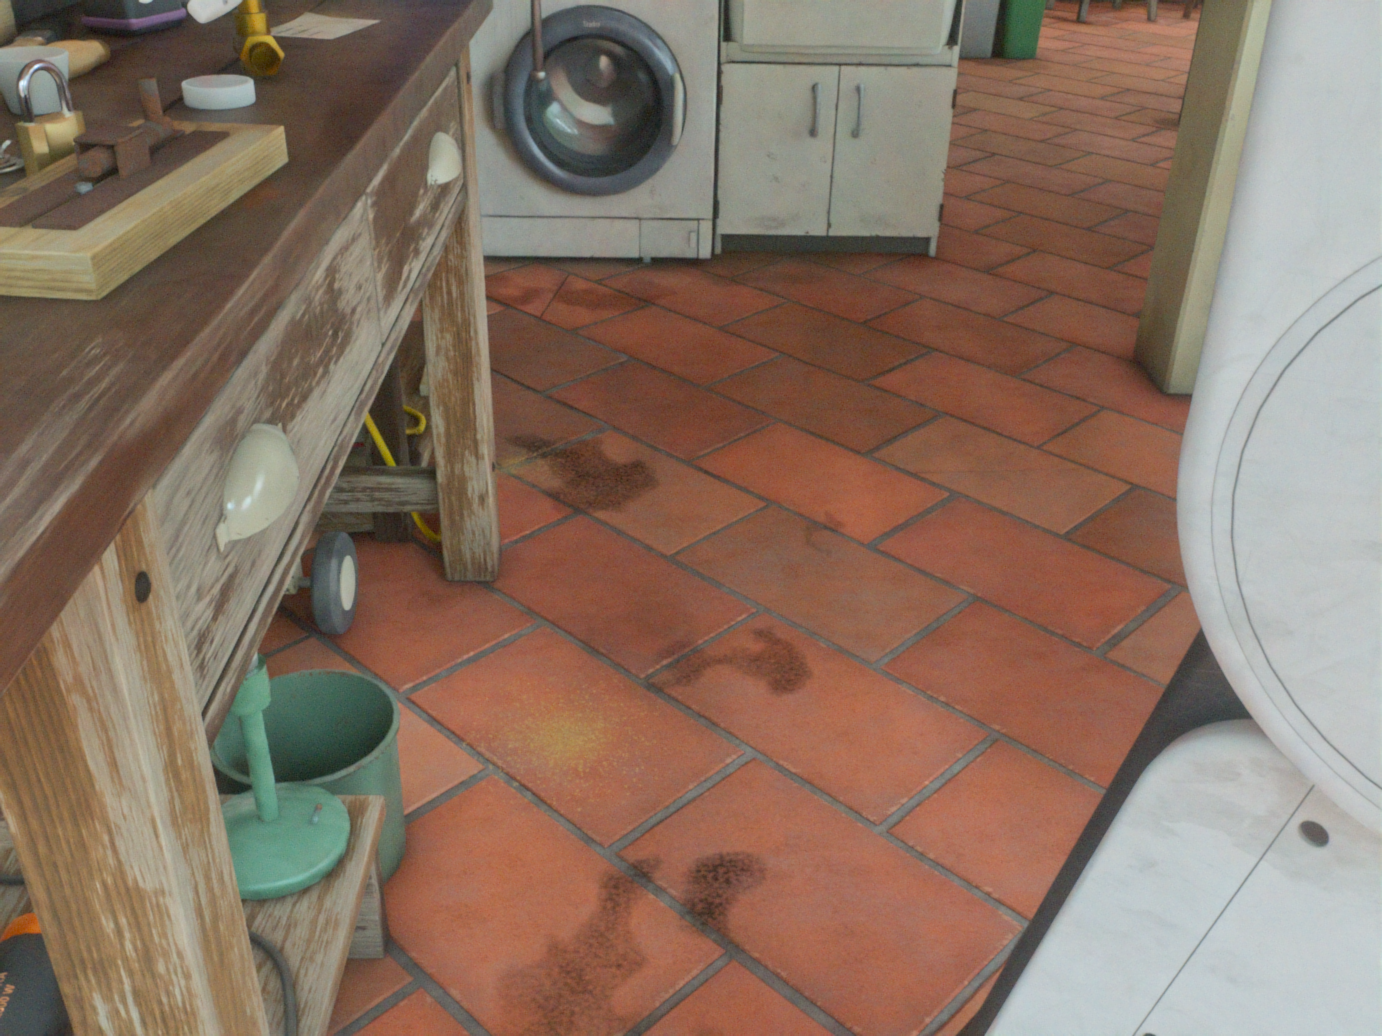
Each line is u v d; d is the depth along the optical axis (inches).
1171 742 14.02
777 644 65.79
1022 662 64.86
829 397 91.67
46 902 24.11
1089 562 73.23
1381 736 10.46
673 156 110.26
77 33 44.83
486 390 65.59
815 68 109.38
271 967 39.24
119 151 25.96
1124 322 105.32
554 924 49.69
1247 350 10.09
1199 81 87.08
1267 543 10.55
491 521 68.38
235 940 27.46
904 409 90.20
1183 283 89.45
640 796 55.92
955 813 55.39
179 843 24.21
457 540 68.89
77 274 22.85
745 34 107.79
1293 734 11.00
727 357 97.55
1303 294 9.65
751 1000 46.81
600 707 61.13
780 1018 46.16
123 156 26.10
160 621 23.19
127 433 18.83
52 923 24.38
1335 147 9.14
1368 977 12.85
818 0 106.49
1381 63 8.76
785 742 59.20
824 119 111.50
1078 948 15.42
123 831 23.26
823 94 110.46
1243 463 10.45
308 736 53.38
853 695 62.29
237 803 43.98
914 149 112.90
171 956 24.87
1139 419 89.84
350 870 42.72
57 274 22.88
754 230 116.29
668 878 51.87
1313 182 9.33
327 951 39.81
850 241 118.68
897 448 85.02
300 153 31.89
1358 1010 13.06
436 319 62.67
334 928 40.60
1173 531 76.41
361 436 79.36
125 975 25.11
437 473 66.88
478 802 55.42
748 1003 46.70
